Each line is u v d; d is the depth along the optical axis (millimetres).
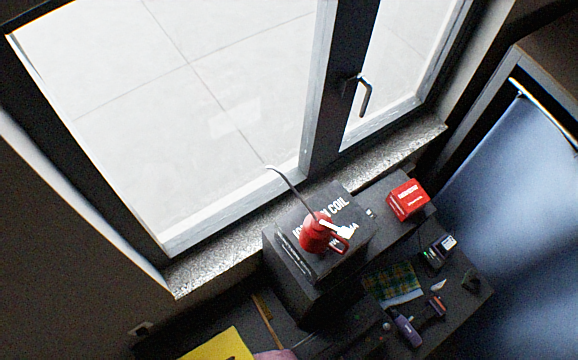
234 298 1469
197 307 1447
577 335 1159
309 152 1138
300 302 1074
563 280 1270
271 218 1252
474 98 1472
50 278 651
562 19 1048
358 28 756
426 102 1400
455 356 2156
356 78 872
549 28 1010
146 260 1010
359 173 1341
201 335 1394
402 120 1394
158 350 1359
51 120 488
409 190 1266
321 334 1245
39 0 286
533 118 1108
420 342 1342
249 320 1429
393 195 1261
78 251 643
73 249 628
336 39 744
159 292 1061
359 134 1304
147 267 955
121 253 747
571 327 1201
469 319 2039
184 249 1137
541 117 1075
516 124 1172
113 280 821
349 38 767
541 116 1074
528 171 1210
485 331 1868
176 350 1357
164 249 1101
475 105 1215
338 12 678
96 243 660
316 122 994
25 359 869
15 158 403
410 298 1463
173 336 1388
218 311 1442
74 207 549
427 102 1408
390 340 1393
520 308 1577
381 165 1359
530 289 1472
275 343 1387
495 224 1442
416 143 1411
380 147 1397
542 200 1120
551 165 1081
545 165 1113
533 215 1174
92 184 650
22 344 790
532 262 1280
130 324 1141
